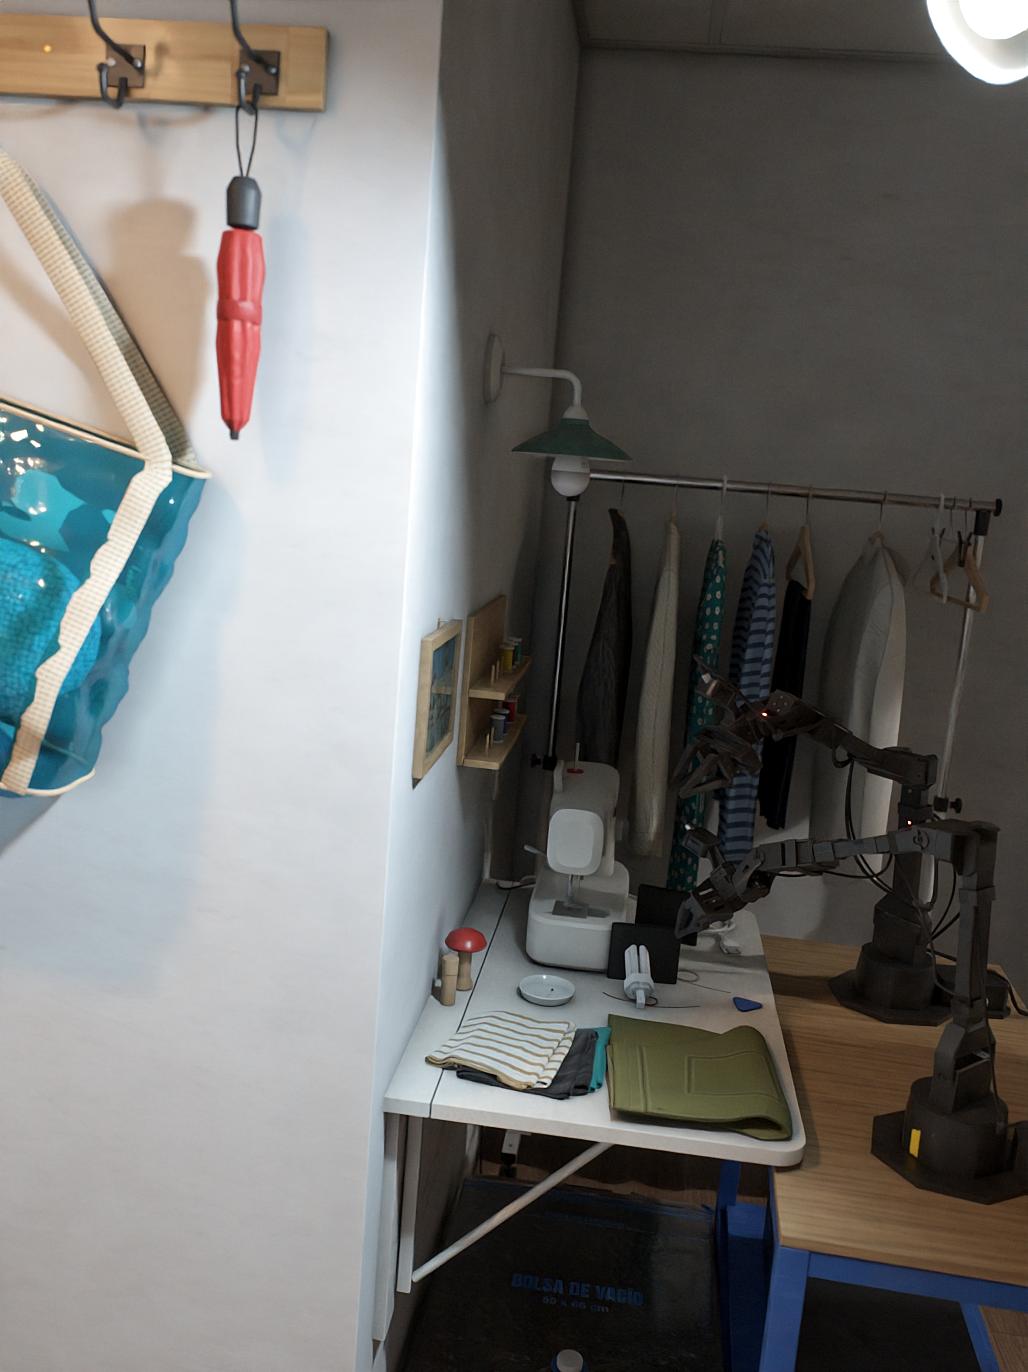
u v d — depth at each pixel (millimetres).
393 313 1321
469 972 1905
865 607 2519
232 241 1256
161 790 1446
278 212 1318
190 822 1449
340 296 1325
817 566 2849
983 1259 1378
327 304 1328
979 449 2763
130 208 1336
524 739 3001
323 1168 1505
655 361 2815
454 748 1870
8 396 1388
